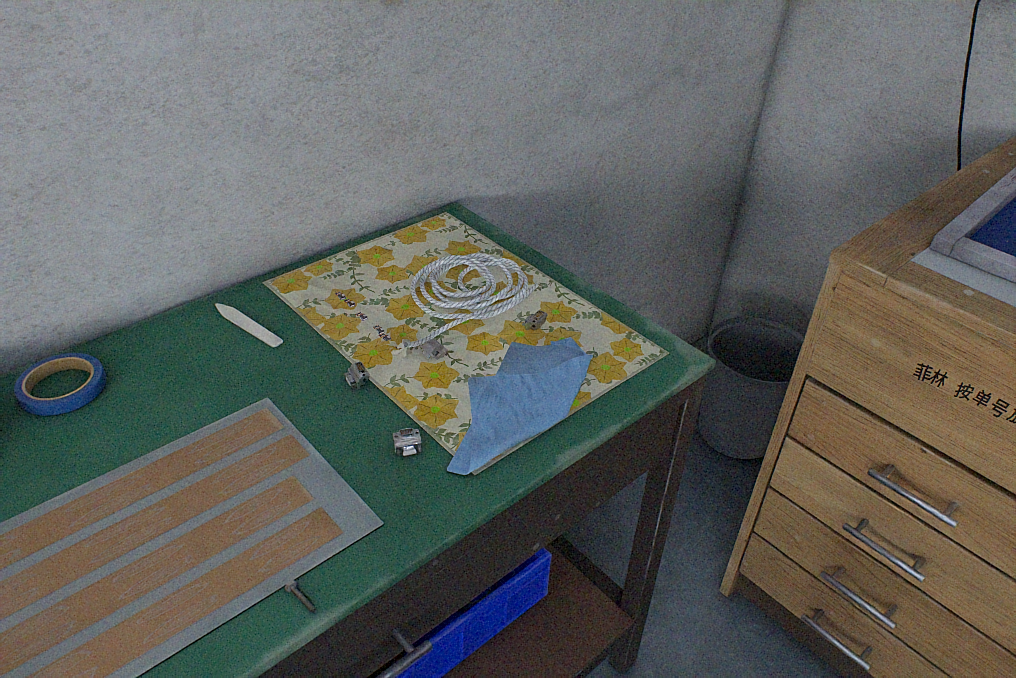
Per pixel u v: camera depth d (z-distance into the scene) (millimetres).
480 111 1363
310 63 1104
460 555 874
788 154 2003
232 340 1081
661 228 1960
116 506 847
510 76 1370
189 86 1006
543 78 1427
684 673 1564
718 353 2060
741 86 1888
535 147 1503
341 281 1200
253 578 782
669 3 1561
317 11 1073
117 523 829
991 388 1076
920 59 1676
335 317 1128
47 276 1003
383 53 1176
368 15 1128
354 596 773
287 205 1193
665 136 1776
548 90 1451
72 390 992
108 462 899
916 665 1371
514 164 1486
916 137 1747
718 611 1677
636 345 1100
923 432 1183
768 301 2235
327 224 1261
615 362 1069
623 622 1427
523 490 889
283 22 1049
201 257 1137
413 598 859
